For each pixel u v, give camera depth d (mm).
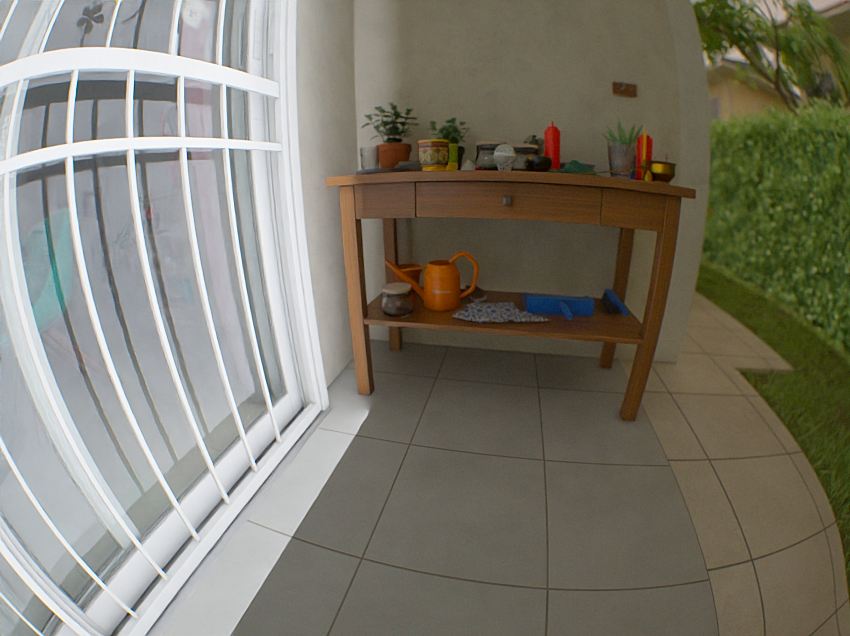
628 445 942
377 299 1354
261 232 907
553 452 954
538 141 1109
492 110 1214
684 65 911
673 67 933
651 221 819
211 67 542
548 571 610
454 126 1150
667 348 1375
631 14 889
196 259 620
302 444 1019
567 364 1437
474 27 1090
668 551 586
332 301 1328
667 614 443
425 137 1319
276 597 561
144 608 421
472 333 1596
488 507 791
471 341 1612
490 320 1095
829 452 605
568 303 1135
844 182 1029
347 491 851
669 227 806
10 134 180
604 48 995
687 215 1152
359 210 1021
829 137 1034
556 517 741
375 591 592
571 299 1130
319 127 1088
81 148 330
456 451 988
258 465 862
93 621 310
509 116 1208
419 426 1103
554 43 1043
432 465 938
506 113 1206
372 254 1572
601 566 597
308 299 1038
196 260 621
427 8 1093
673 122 1030
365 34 1191
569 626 484
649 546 613
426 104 1264
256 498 807
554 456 939
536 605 541
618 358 1457
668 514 682
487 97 1198
